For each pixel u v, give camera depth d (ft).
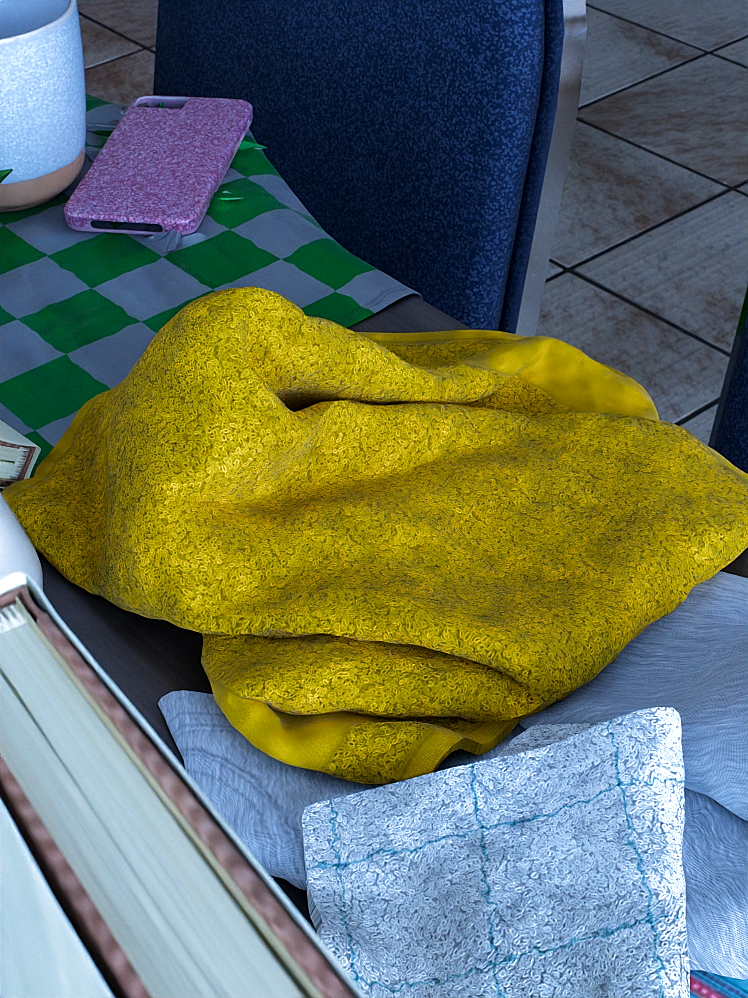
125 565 1.997
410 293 2.641
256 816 1.763
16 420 2.415
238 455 2.007
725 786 1.671
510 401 2.383
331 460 2.133
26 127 2.760
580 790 1.670
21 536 1.917
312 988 0.647
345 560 1.996
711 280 7.350
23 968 0.842
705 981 1.572
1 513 1.876
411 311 2.616
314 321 2.120
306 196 3.957
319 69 3.802
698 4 9.722
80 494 2.226
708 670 1.886
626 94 8.822
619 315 7.150
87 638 2.057
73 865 0.703
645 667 1.948
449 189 3.566
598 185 8.054
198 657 2.025
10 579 0.829
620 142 8.396
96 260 2.761
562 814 1.661
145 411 2.064
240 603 1.960
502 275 3.614
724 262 7.465
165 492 1.983
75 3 2.773
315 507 2.056
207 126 3.054
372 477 2.159
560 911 1.581
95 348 2.556
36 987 0.819
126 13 9.867
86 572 2.101
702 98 8.759
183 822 0.715
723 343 6.962
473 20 3.387
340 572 1.971
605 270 7.441
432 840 1.689
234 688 1.844
